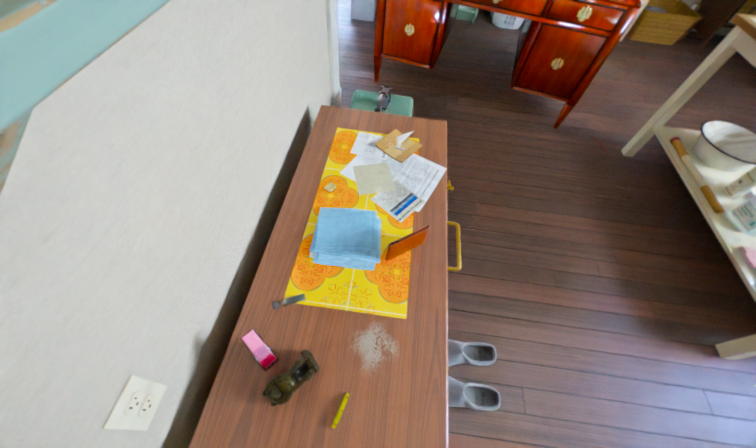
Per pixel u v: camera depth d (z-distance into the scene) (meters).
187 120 0.537
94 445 0.439
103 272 0.414
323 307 0.746
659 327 1.298
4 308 0.308
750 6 2.852
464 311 1.280
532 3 1.561
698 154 1.606
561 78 1.778
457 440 1.026
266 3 0.765
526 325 1.264
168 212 0.522
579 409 1.103
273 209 1.012
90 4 0.101
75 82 0.345
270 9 0.791
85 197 0.375
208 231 0.651
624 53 2.710
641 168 1.862
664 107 1.670
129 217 0.444
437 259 0.843
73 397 0.396
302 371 0.640
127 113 0.417
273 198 0.998
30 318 0.333
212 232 0.667
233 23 0.635
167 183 0.510
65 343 0.376
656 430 1.082
